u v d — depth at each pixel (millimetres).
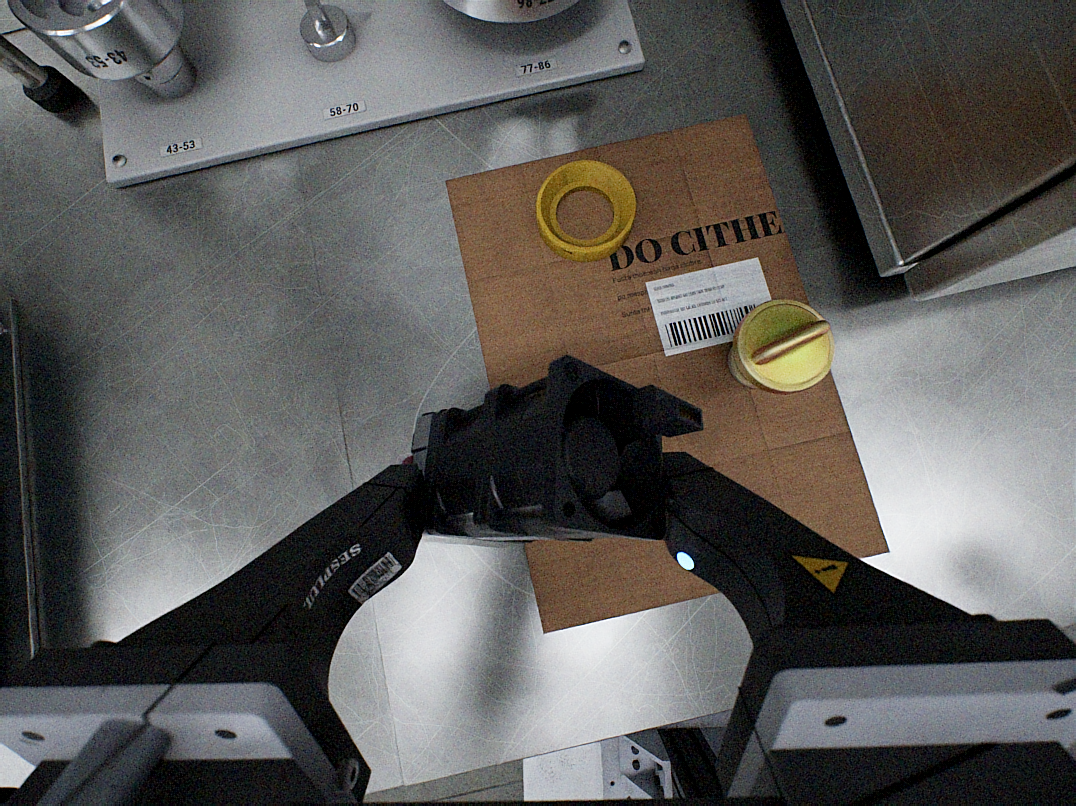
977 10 182
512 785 1042
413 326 281
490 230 284
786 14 285
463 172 294
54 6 241
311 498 267
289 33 303
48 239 295
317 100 295
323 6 291
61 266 292
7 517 266
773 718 59
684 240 280
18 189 300
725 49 303
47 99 296
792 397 265
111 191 298
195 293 287
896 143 231
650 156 289
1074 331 271
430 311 282
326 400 275
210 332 283
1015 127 178
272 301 285
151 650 66
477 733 247
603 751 607
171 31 256
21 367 283
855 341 273
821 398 265
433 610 257
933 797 55
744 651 250
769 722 61
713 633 252
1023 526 256
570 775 613
